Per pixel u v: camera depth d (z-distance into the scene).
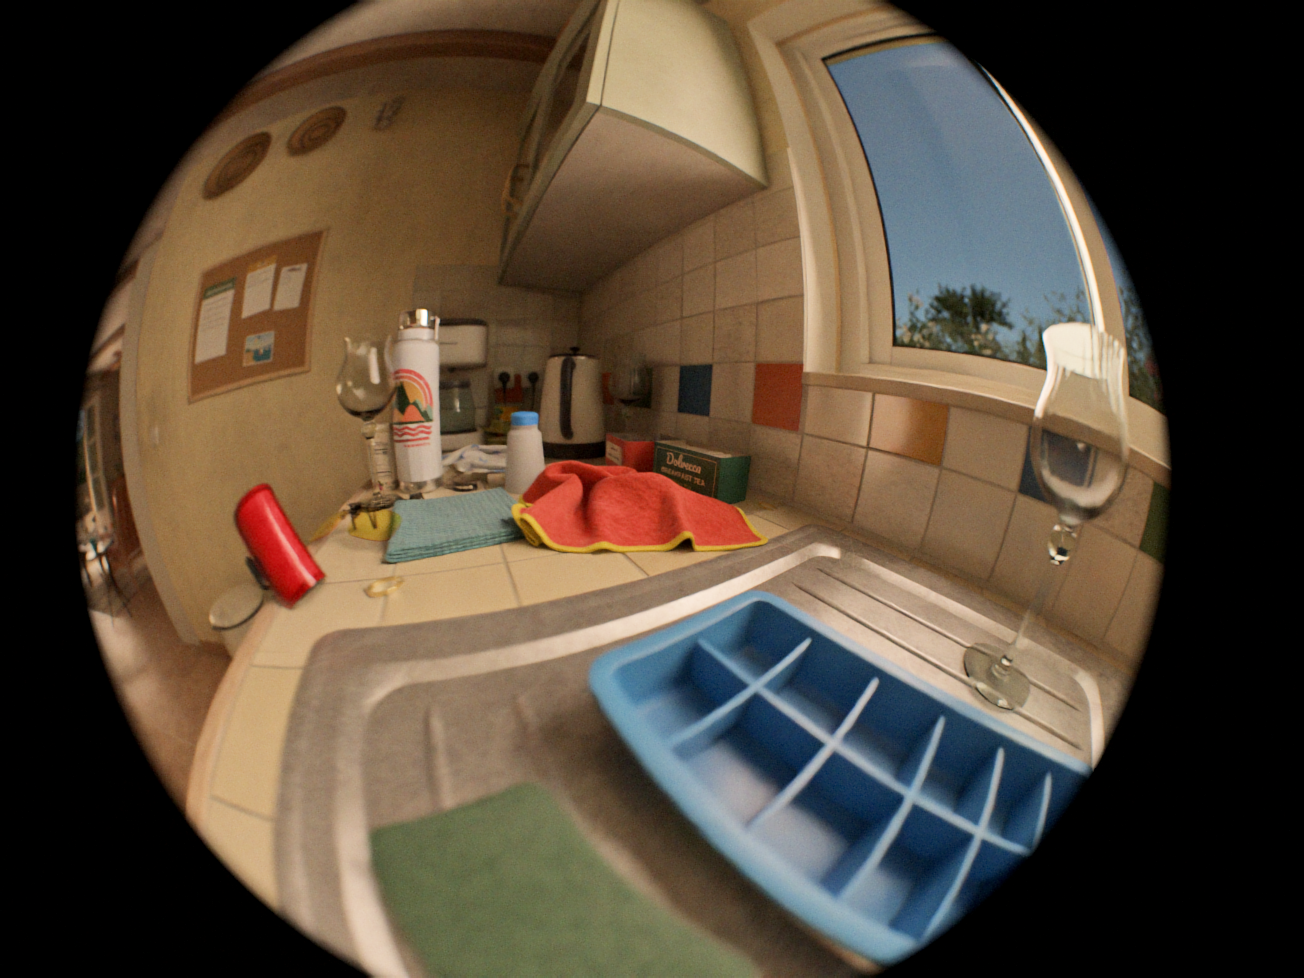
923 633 0.148
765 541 0.288
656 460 0.490
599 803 0.080
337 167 0.401
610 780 0.091
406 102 0.382
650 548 0.283
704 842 0.062
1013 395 0.175
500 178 0.749
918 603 0.182
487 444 0.813
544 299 0.986
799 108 0.248
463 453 0.534
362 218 0.570
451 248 0.780
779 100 0.227
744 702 0.102
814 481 0.385
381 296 0.721
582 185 0.384
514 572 0.236
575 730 0.115
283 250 0.431
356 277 0.649
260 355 0.518
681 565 0.260
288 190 0.318
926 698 0.072
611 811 0.077
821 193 0.322
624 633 0.182
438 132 0.541
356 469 0.834
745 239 0.407
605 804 0.080
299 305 0.556
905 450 0.265
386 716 0.097
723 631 0.148
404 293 0.758
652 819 0.073
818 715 0.108
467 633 0.160
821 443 0.370
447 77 0.362
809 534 0.316
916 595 0.194
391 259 0.691
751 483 0.491
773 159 0.297
